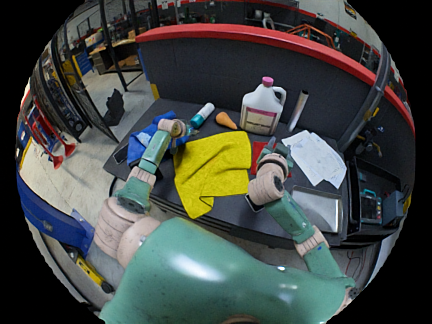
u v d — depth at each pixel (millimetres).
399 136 449
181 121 550
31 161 1832
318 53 465
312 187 603
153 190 621
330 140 754
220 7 4205
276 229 516
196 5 4306
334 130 733
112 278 977
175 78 856
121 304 79
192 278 101
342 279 126
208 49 651
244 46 586
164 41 666
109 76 3468
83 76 4085
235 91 803
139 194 266
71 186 1558
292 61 559
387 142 556
